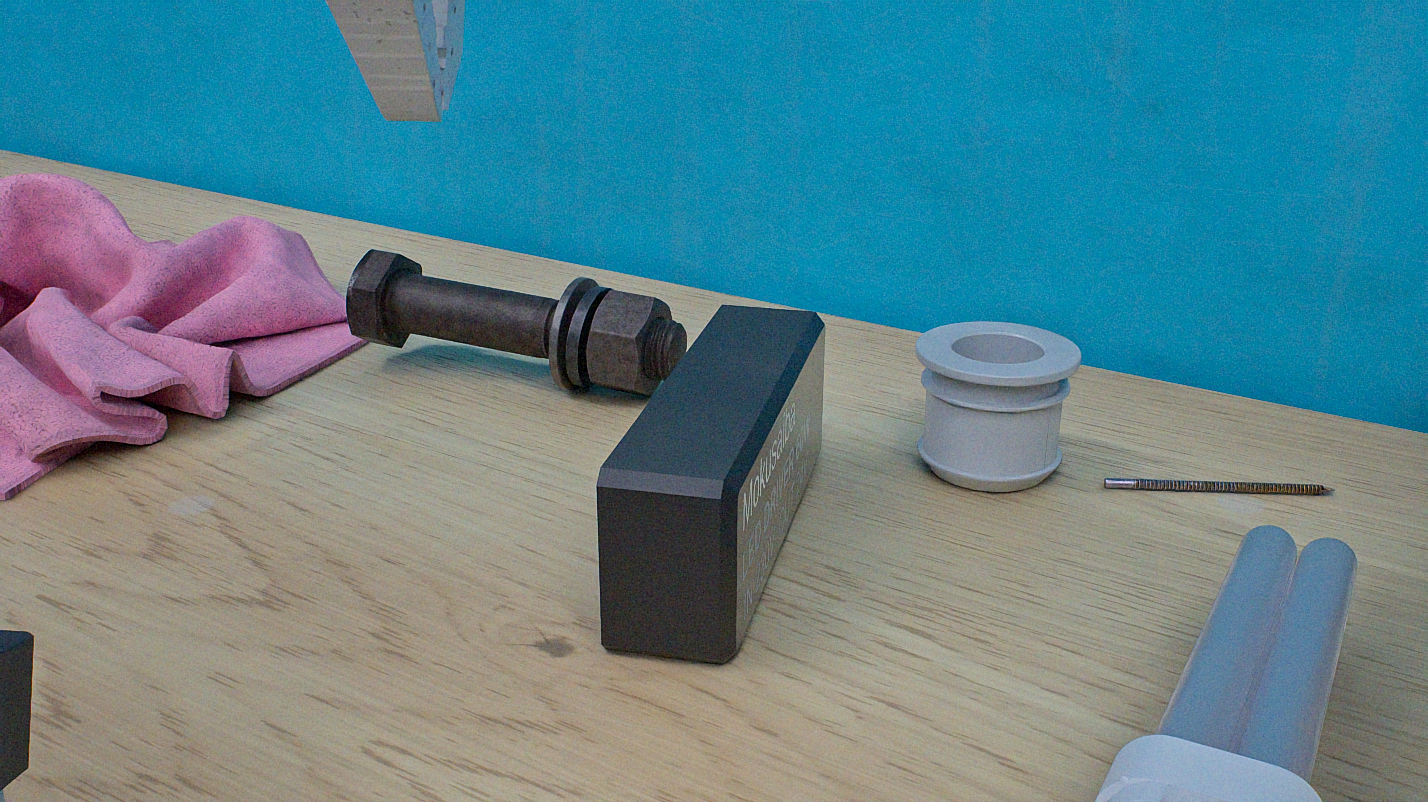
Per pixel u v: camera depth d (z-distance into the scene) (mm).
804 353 373
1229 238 461
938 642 323
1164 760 226
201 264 498
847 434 432
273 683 306
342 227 650
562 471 407
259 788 273
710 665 313
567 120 592
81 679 307
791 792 272
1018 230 499
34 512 381
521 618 331
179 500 388
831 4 510
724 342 375
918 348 395
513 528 374
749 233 561
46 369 447
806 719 295
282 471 406
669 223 581
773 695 303
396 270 472
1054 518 380
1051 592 344
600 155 589
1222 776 222
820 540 368
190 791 272
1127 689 305
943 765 280
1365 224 437
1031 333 407
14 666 150
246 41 682
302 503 387
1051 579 350
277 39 670
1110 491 396
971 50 488
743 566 310
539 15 583
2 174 745
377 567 354
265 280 501
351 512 382
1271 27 434
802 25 519
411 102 341
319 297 512
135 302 480
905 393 464
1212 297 470
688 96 556
